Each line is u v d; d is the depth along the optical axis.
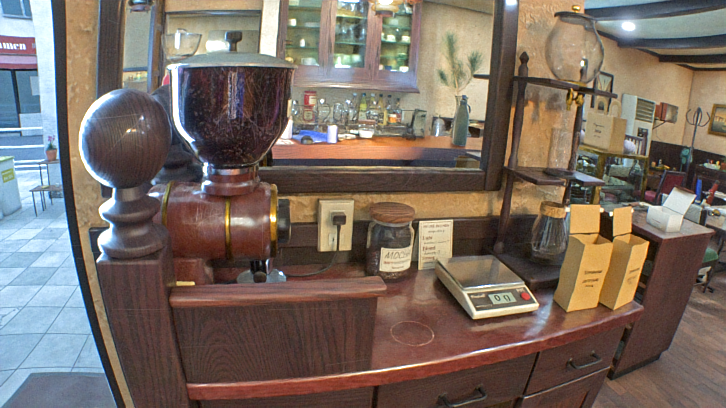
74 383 1.483
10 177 3.404
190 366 0.486
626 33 4.689
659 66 5.607
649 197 4.509
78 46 0.619
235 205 0.529
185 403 0.479
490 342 0.647
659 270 1.599
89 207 0.722
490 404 0.711
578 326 0.691
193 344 0.477
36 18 3.392
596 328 0.707
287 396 0.567
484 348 0.630
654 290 1.637
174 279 0.496
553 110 0.967
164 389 0.464
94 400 1.419
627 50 5.299
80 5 0.596
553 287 0.847
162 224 0.499
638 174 4.634
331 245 0.874
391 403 0.631
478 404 0.699
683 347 2.045
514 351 0.645
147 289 0.420
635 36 4.715
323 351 0.534
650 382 1.762
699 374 1.795
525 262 0.922
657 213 1.663
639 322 1.679
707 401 1.604
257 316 0.491
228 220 0.520
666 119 5.426
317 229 0.864
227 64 0.429
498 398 0.712
